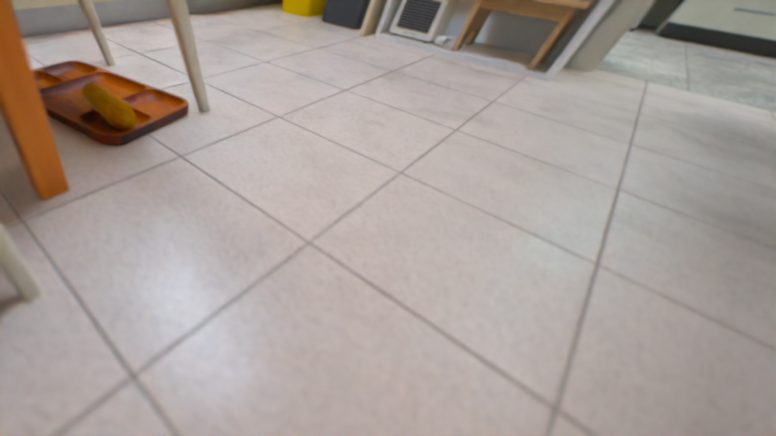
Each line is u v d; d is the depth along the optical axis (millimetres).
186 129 764
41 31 1288
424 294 447
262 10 1848
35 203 549
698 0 1753
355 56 1265
